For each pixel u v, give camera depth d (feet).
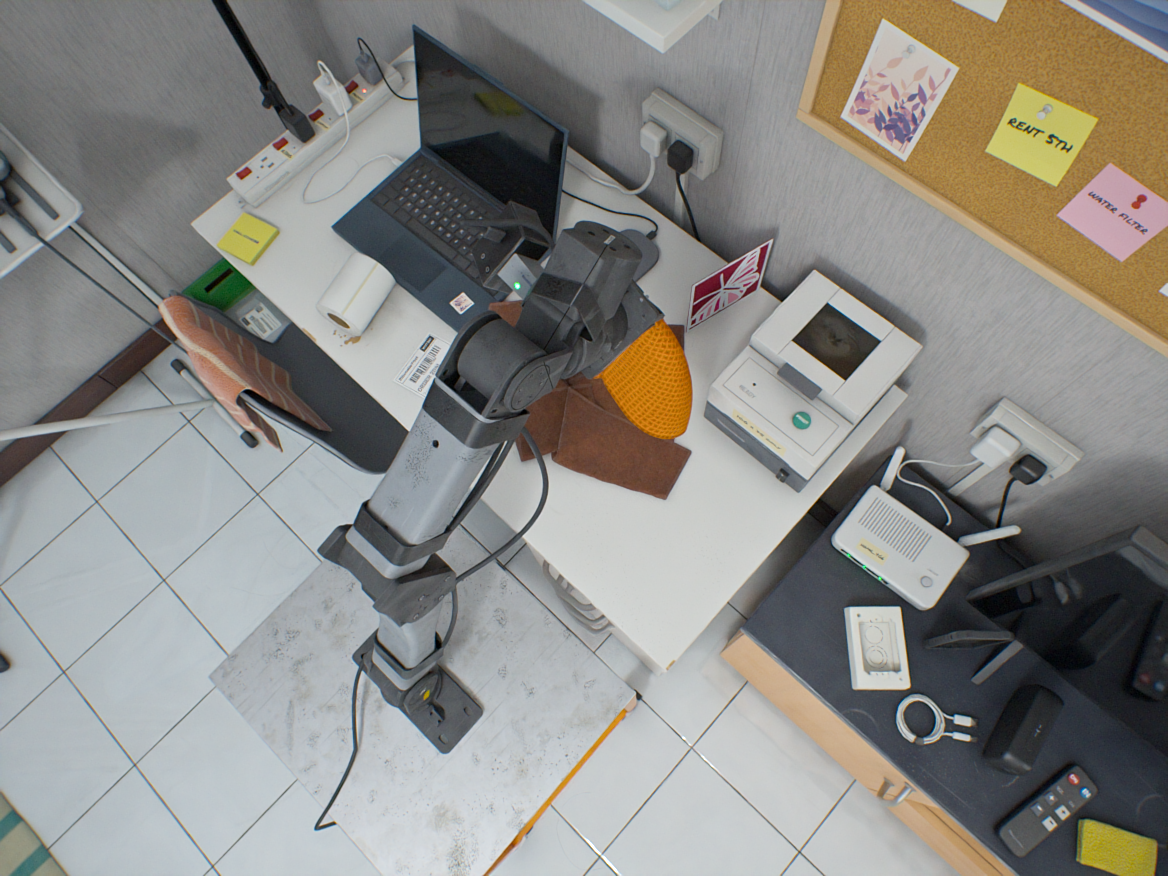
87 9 4.754
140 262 6.203
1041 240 2.648
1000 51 2.264
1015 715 3.707
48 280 5.716
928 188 2.830
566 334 2.017
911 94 2.581
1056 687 3.897
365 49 5.806
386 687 2.986
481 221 2.146
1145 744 3.627
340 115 4.402
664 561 3.563
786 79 2.995
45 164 5.164
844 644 4.024
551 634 3.466
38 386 6.244
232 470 6.500
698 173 3.669
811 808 5.396
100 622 6.124
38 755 5.807
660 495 3.643
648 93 3.693
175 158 5.841
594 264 1.900
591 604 3.901
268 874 5.446
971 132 2.534
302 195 4.365
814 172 3.267
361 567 2.175
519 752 3.306
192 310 4.003
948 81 2.448
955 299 3.218
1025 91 2.294
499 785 3.266
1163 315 2.521
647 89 3.675
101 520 6.414
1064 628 3.359
